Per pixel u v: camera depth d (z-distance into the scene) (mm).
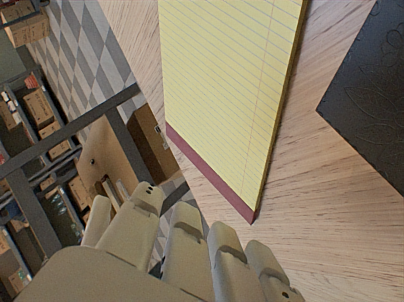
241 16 217
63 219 4877
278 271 122
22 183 1051
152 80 382
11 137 4727
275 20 196
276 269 123
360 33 118
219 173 331
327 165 223
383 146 130
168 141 420
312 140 224
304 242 280
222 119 286
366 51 119
